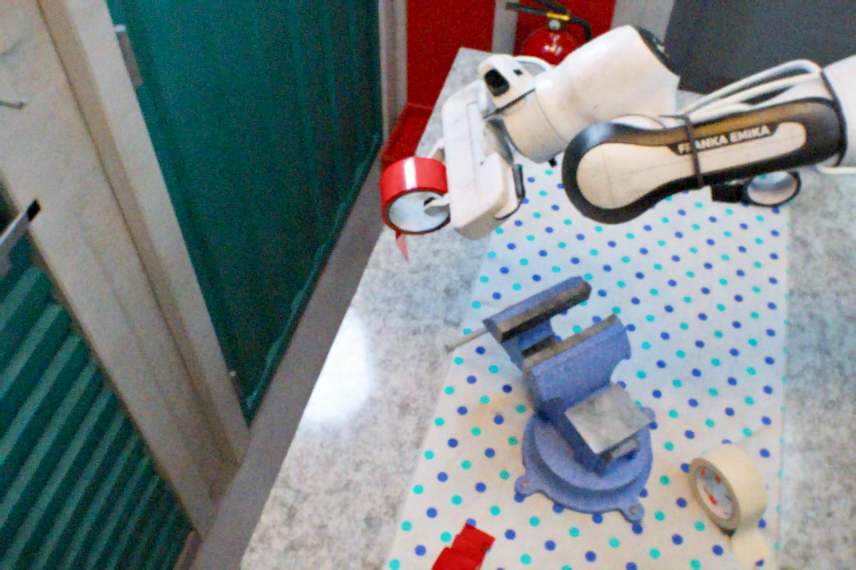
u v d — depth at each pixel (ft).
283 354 6.855
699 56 7.697
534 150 2.973
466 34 7.541
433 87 8.135
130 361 4.214
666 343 4.089
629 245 4.466
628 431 3.354
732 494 3.311
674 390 3.929
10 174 2.992
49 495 3.864
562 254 4.421
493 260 4.389
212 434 5.929
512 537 3.488
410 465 3.682
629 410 3.412
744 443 3.765
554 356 3.338
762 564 3.427
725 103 2.447
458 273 4.336
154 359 4.724
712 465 3.377
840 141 2.389
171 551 5.487
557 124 2.888
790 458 3.725
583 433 3.346
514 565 3.416
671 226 4.554
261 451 6.327
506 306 4.210
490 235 4.493
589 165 2.583
